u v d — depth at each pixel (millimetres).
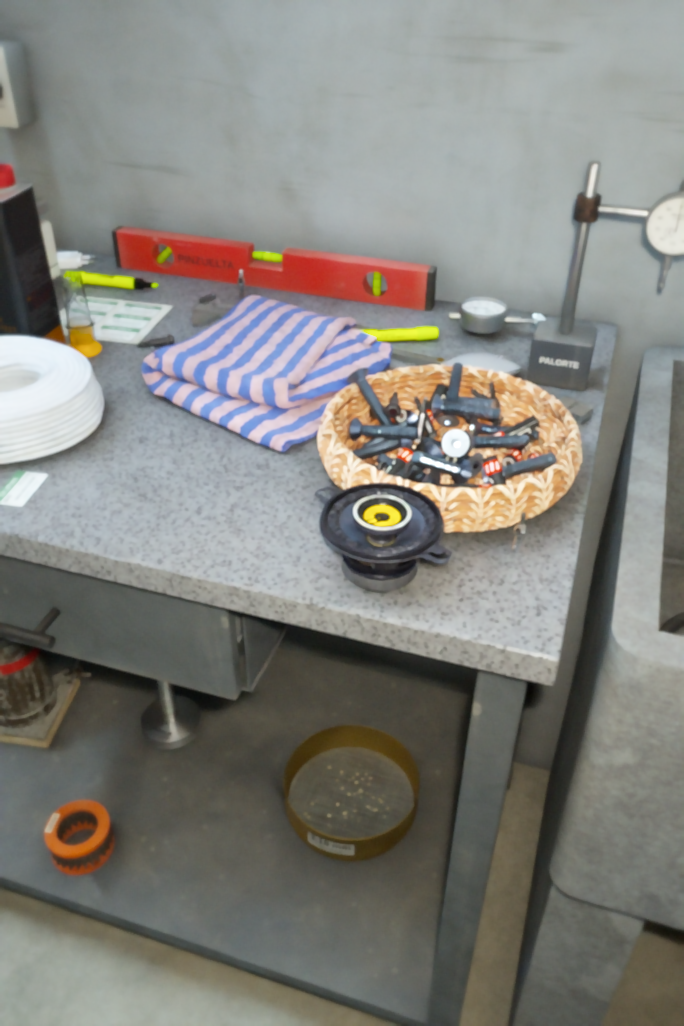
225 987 1295
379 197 1092
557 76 954
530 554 724
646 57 918
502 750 750
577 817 797
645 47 913
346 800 1330
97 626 828
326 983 1127
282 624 904
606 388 954
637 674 670
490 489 709
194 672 822
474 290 1123
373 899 1218
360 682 1538
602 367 993
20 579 823
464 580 698
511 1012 1217
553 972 1024
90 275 1161
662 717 687
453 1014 1050
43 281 932
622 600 710
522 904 1403
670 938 1361
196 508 771
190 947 1177
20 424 799
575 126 977
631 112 952
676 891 804
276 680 1540
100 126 1154
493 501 712
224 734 1444
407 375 887
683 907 815
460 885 887
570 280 902
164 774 1380
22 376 892
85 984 1297
